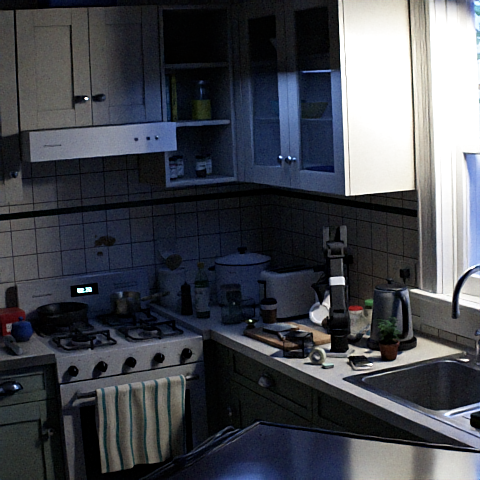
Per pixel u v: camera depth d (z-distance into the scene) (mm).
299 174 3757
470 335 3406
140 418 3722
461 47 3467
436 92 3453
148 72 3983
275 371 3509
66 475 3730
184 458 2050
